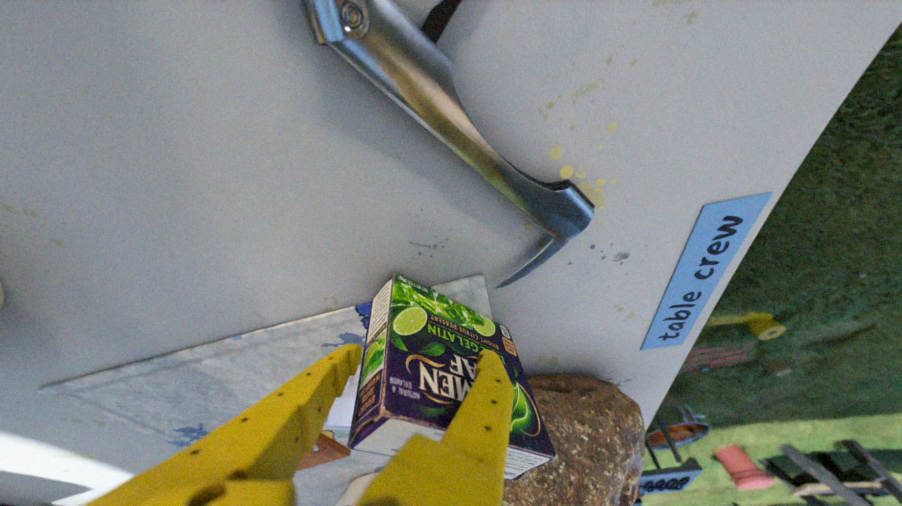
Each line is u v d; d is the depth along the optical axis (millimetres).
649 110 108
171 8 83
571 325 183
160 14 83
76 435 213
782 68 103
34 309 143
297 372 186
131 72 90
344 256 137
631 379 230
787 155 123
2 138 100
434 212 127
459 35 90
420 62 82
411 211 125
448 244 138
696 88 104
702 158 121
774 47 99
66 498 274
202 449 61
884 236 1113
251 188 114
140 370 172
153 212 117
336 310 158
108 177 108
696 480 2830
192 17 84
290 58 90
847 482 2396
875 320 1398
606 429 177
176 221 120
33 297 138
